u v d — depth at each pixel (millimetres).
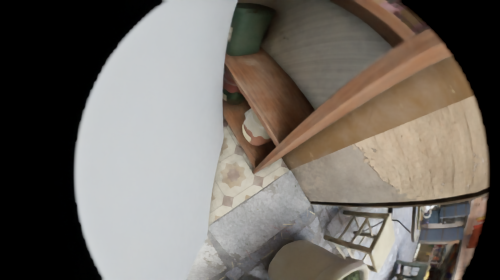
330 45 206
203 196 409
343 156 421
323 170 557
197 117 205
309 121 201
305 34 222
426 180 195
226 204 627
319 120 184
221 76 246
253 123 445
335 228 871
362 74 94
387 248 533
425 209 469
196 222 329
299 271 423
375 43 123
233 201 644
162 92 75
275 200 732
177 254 164
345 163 431
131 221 56
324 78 293
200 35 73
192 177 260
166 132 113
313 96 363
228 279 546
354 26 121
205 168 381
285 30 246
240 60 318
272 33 282
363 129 304
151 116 73
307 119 202
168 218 145
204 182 399
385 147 279
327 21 151
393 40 56
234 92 490
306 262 461
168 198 146
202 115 230
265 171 736
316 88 335
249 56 334
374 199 392
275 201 731
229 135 685
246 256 619
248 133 501
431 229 2192
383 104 217
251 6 141
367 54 159
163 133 106
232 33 215
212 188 596
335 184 537
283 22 222
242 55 324
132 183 62
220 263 551
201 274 490
